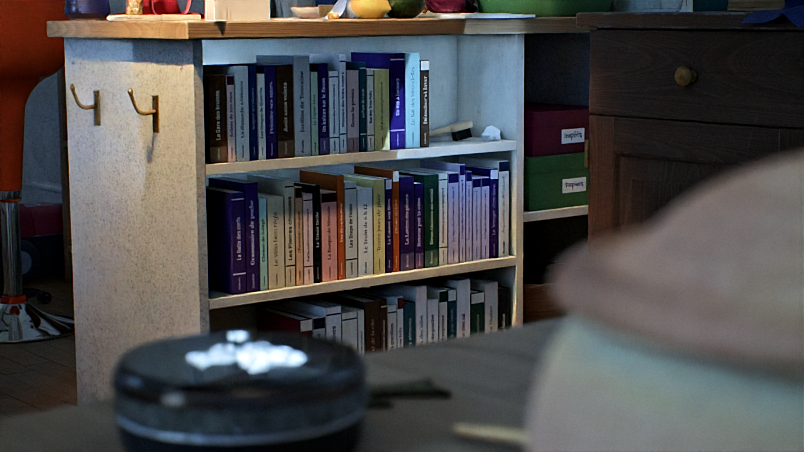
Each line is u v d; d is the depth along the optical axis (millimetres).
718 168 2588
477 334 562
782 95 2460
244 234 2757
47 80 5658
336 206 2878
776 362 161
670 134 2656
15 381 3624
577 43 3440
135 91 2812
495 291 3151
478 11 3448
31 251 4890
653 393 176
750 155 2522
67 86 3030
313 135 2827
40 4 3961
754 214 185
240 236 2752
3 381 3625
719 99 2563
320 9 3084
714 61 2563
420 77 2970
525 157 3184
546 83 3531
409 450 415
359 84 2881
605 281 189
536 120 3179
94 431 436
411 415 451
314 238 2853
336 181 2874
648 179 2708
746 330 165
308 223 2841
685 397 172
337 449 405
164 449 394
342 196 2883
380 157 2914
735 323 166
